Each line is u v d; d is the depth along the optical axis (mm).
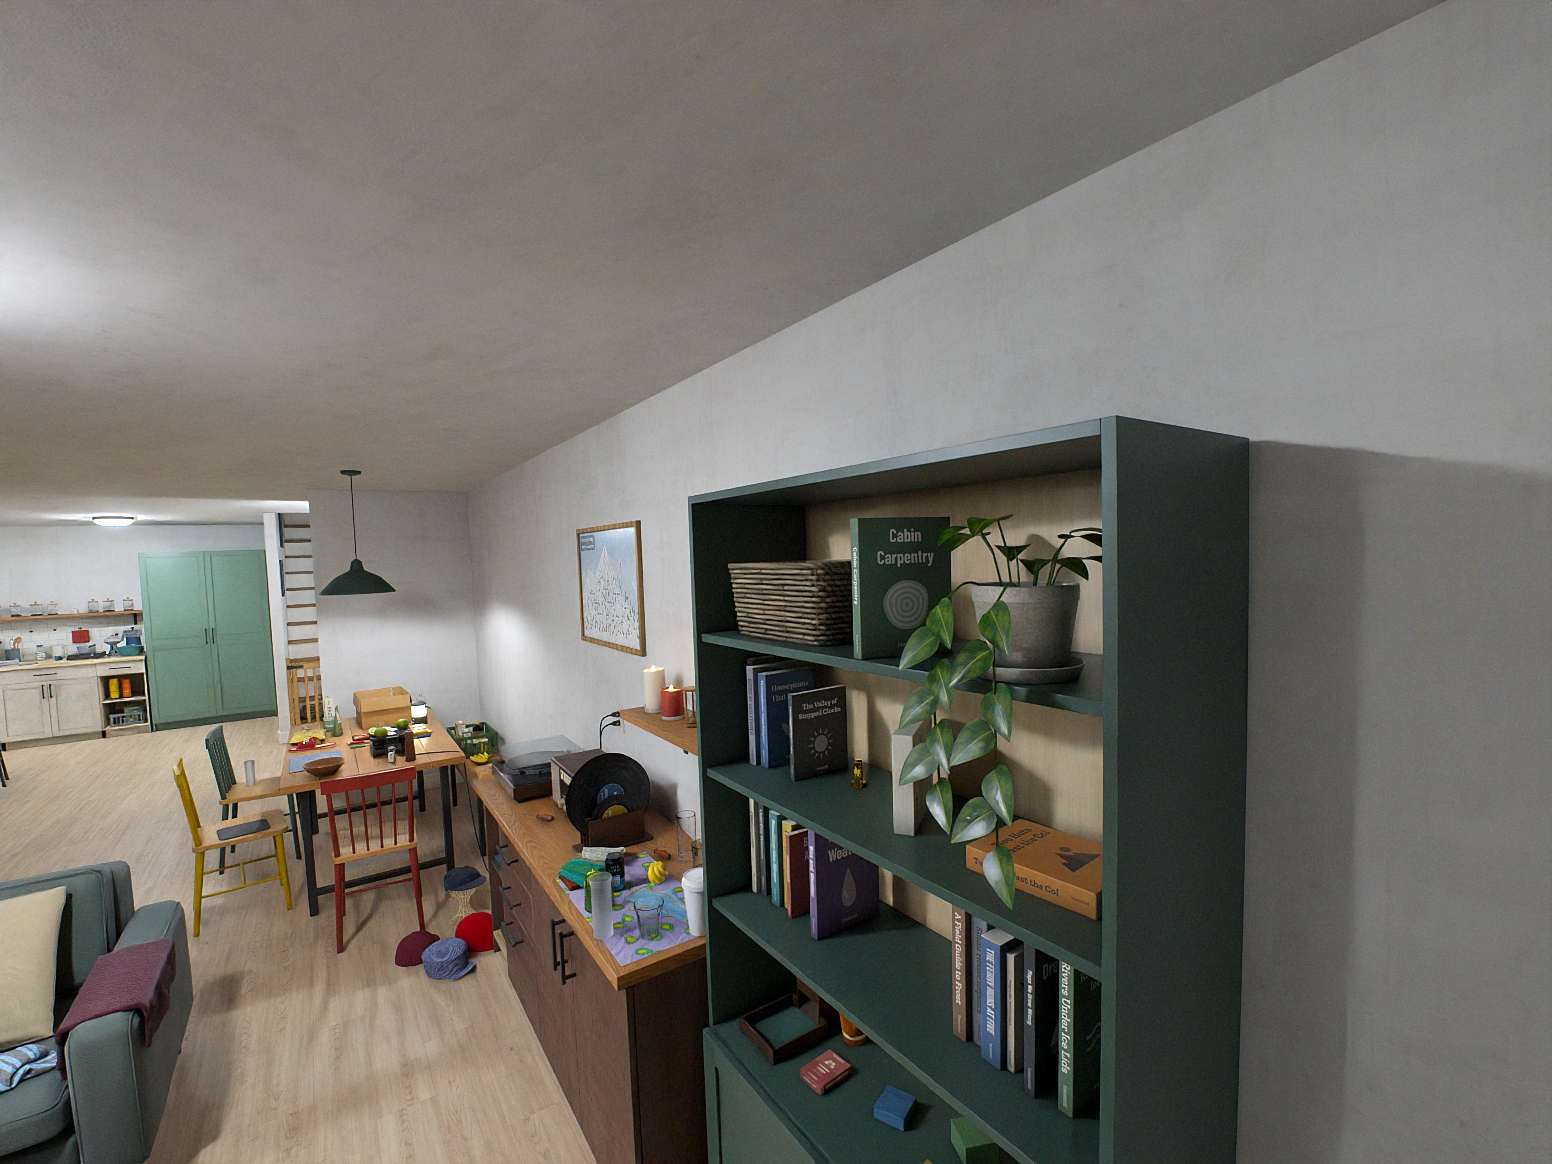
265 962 3105
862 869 1460
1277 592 899
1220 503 857
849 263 1390
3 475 3729
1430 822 780
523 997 2595
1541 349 684
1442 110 732
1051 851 999
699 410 2202
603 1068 1807
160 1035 2077
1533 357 689
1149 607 762
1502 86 692
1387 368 789
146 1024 1896
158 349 1745
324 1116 2212
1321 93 821
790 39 769
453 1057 2478
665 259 1342
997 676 883
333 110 856
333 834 3163
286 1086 2345
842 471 1087
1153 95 881
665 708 2230
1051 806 1168
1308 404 857
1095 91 872
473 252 1278
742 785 1440
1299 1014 901
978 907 922
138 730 7633
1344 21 753
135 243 1176
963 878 1001
